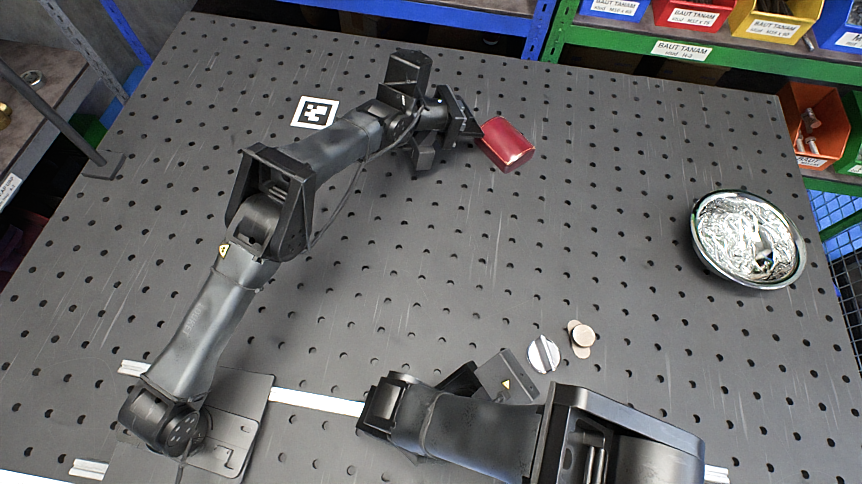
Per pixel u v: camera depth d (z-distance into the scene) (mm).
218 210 817
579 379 697
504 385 513
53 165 1412
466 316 739
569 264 791
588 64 1448
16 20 1574
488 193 856
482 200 848
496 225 823
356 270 770
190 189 836
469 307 746
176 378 500
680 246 817
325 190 846
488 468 319
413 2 1060
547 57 1129
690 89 1010
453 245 800
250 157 500
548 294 763
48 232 783
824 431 674
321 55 1018
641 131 945
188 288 744
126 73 2114
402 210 831
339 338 714
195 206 819
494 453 317
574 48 1402
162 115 917
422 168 831
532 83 1001
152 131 897
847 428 678
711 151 926
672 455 287
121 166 854
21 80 657
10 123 1202
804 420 681
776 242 794
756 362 720
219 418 619
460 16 1071
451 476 628
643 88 1006
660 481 281
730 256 793
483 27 1087
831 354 731
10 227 1284
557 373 700
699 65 1395
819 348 735
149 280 748
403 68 673
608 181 880
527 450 294
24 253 1377
